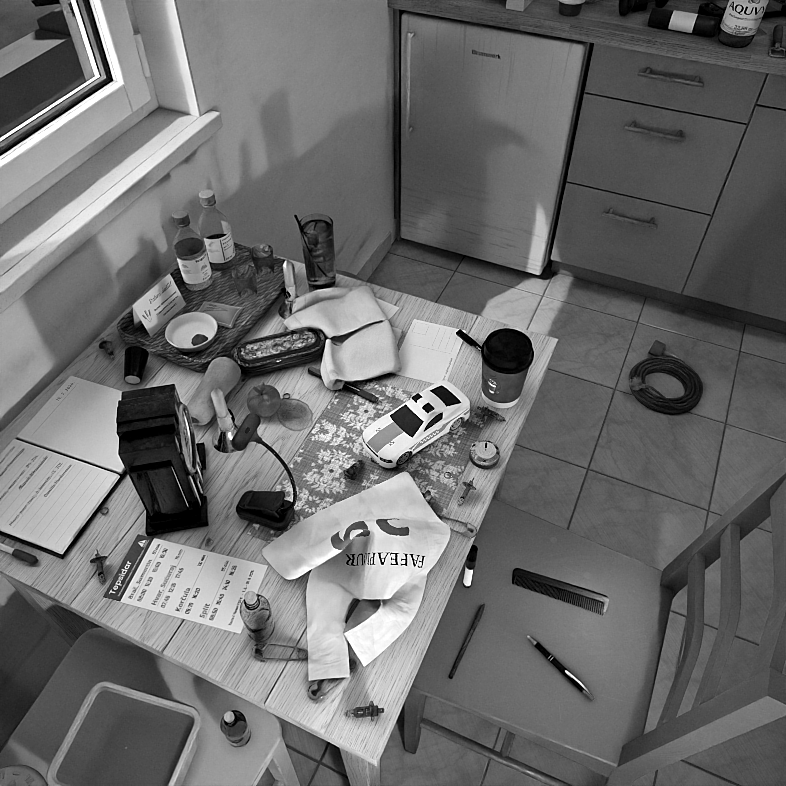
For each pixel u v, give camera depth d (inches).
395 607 38.65
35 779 42.12
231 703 47.37
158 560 41.62
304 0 66.58
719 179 81.68
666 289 94.71
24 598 56.82
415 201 100.83
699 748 37.82
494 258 101.89
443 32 82.32
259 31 61.76
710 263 89.41
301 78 70.36
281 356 50.78
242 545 42.23
